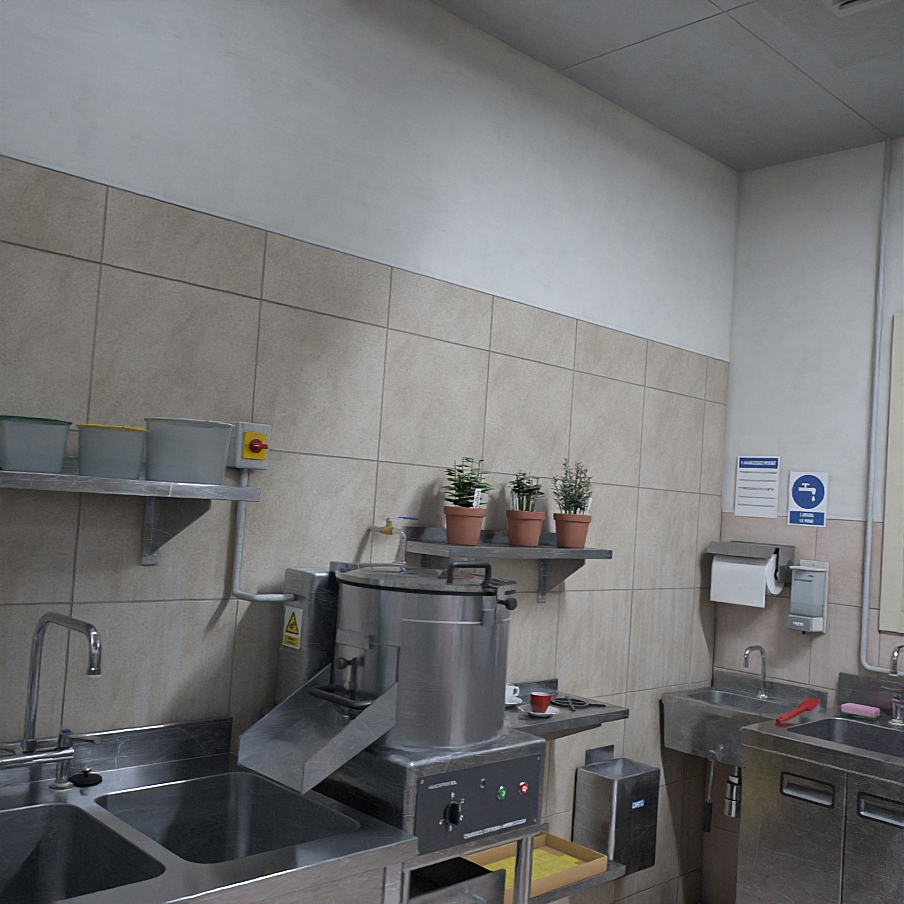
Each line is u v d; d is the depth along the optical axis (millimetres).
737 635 3807
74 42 2072
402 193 2718
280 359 2435
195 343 2271
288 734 2107
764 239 3874
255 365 2388
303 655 2296
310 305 2496
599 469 3345
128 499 2162
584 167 3278
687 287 3723
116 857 1737
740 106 3334
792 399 3731
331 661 2337
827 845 2808
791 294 3770
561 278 3202
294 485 2469
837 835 2790
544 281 3143
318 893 1701
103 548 2123
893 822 2685
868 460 3501
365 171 2625
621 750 3455
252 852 2139
